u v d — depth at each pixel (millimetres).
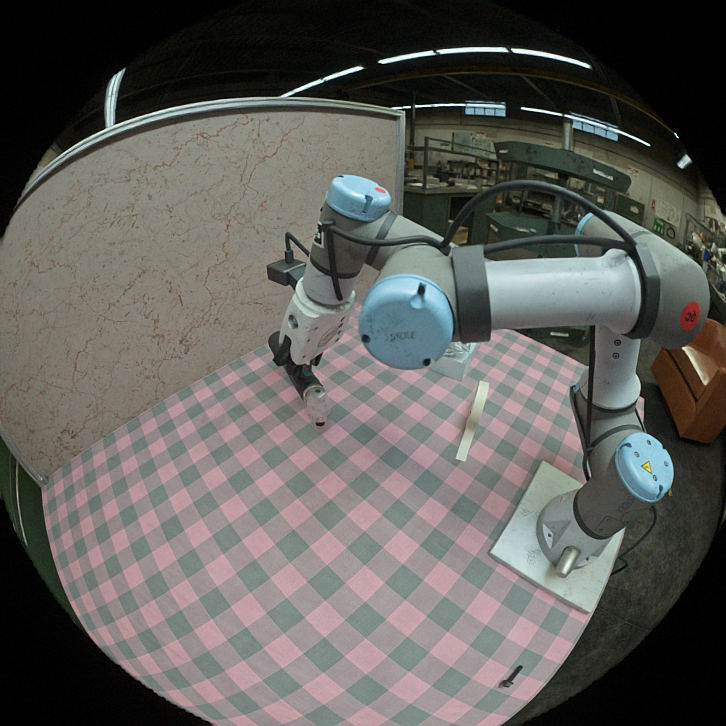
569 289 156
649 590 594
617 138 4382
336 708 187
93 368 437
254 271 644
